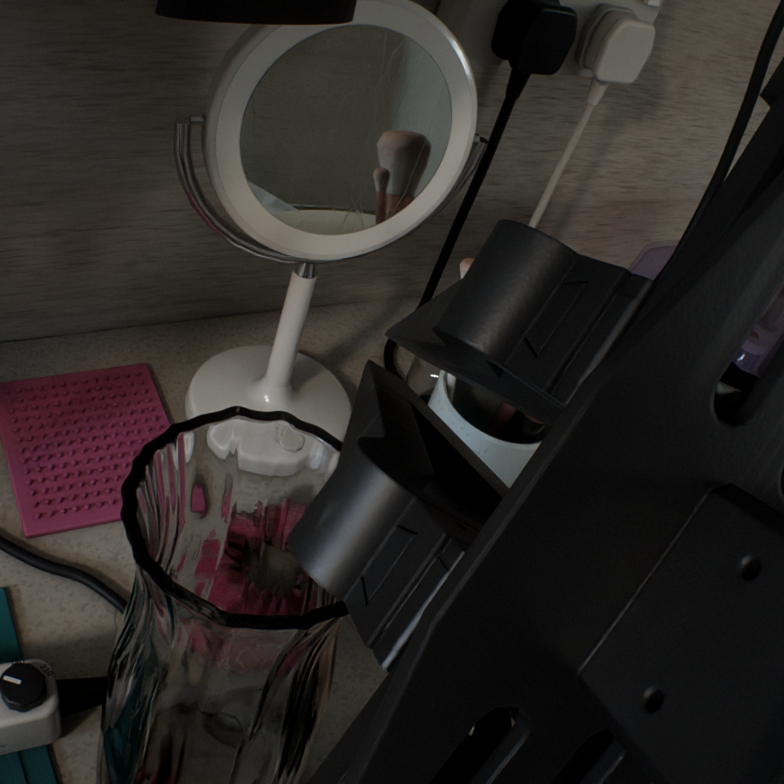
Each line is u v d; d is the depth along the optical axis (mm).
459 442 176
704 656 77
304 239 402
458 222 538
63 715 326
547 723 91
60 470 433
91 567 402
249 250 411
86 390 475
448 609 82
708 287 80
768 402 87
